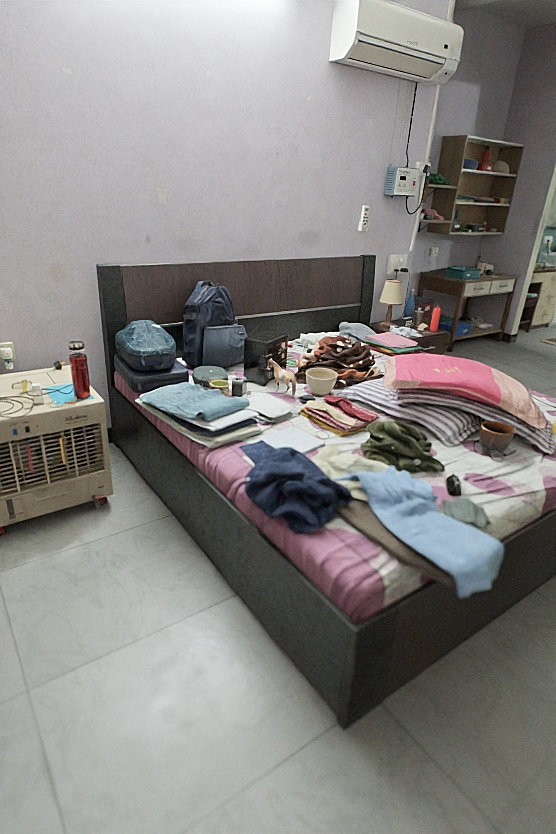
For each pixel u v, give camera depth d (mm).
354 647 1333
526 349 5339
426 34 2933
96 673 1591
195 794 1293
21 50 2063
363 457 1954
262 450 1948
